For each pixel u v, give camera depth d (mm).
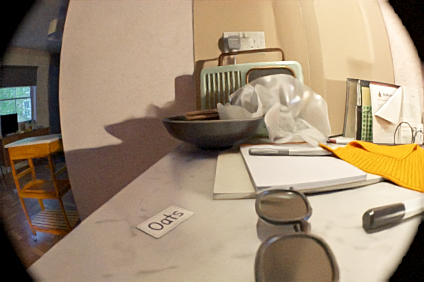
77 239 129
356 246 105
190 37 688
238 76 544
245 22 648
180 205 203
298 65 459
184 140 406
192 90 725
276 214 139
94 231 145
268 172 238
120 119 781
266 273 83
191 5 661
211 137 375
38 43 2927
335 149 347
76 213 1421
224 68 559
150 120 765
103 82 763
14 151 960
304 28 617
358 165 244
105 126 797
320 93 572
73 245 120
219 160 334
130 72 740
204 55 691
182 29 685
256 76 518
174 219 174
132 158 805
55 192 1132
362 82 416
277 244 105
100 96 776
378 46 460
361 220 135
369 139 416
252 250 129
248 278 101
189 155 407
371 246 98
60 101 812
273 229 152
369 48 471
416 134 330
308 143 384
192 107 736
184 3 662
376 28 445
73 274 89
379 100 378
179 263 118
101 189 861
